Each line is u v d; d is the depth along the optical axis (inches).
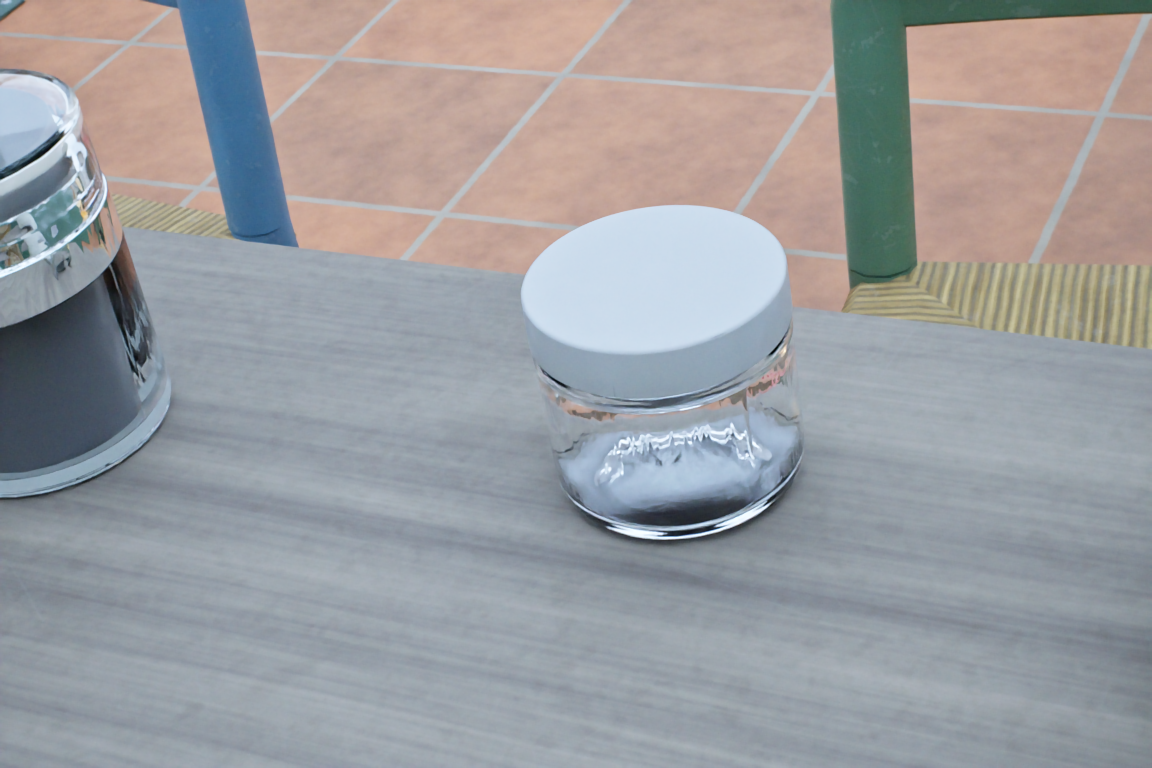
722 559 16.62
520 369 19.25
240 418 19.30
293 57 95.58
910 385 18.13
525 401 18.82
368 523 17.71
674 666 15.70
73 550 18.03
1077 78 82.80
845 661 15.46
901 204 40.71
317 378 19.65
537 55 91.89
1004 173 77.75
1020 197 76.21
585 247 16.98
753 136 82.97
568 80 89.45
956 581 15.99
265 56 96.13
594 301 16.30
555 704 15.56
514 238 79.33
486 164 84.45
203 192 86.20
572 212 80.26
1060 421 17.40
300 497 18.16
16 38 102.25
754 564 16.51
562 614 16.38
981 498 16.75
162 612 17.15
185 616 17.07
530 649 16.10
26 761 15.94
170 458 18.94
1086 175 76.76
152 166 88.82
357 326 20.29
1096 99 81.21
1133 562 15.86
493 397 18.95
